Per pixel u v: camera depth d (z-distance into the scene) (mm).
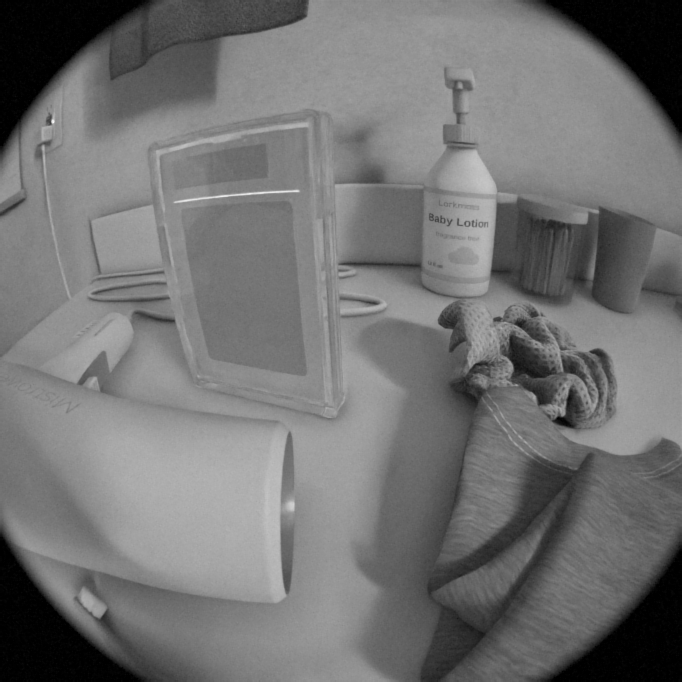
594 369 182
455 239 287
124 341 232
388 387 211
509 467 134
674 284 329
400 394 205
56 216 416
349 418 189
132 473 77
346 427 184
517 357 204
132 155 365
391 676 74
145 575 73
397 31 266
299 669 78
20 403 79
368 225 370
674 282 328
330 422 187
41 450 72
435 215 287
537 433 146
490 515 113
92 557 71
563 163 314
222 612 96
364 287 339
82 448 78
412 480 152
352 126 334
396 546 123
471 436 142
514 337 200
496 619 75
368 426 184
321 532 130
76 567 96
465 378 184
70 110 319
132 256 419
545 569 82
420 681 71
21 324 557
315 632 92
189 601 97
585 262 349
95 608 77
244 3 196
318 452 169
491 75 278
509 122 304
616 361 218
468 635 82
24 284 498
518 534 109
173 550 72
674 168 264
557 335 212
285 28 273
